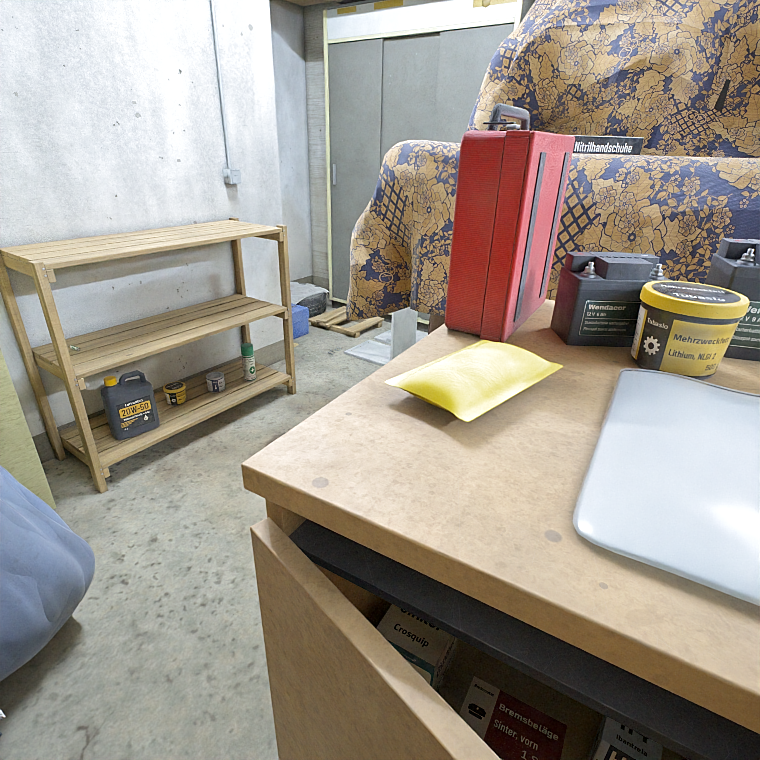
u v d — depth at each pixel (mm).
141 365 2325
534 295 692
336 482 350
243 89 2358
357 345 3334
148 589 1511
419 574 384
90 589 1506
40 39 1673
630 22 1180
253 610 1453
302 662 389
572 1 1249
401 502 332
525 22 1415
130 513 1815
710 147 1209
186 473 2040
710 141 1208
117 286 2126
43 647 1332
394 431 414
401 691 278
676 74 1113
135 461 2107
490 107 1400
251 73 2369
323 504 333
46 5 1661
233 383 2543
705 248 886
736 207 849
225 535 1726
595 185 974
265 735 1148
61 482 1967
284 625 397
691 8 1105
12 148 1694
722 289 528
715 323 483
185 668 1289
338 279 3960
